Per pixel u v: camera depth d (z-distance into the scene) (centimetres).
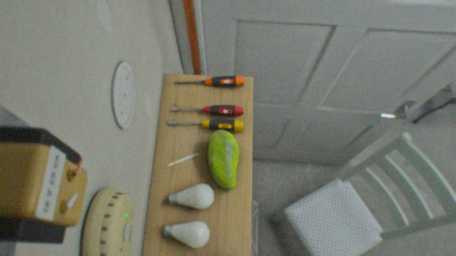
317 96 153.2
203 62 122.4
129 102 61.3
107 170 52.3
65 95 37.9
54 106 35.6
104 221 44.4
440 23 103.2
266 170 249.9
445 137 259.7
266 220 237.1
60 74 36.6
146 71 74.2
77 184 19.6
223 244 77.2
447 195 145.4
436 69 126.2
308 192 244.3
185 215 79.5
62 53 36.8
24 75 30.1
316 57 126.9
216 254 76.5
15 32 28.6
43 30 32.9
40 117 33.0
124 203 48.4
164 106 89.5
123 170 60.4
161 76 90.6
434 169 147.2
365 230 188.1
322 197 194.5
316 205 192.8
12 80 28.4
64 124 38.0
